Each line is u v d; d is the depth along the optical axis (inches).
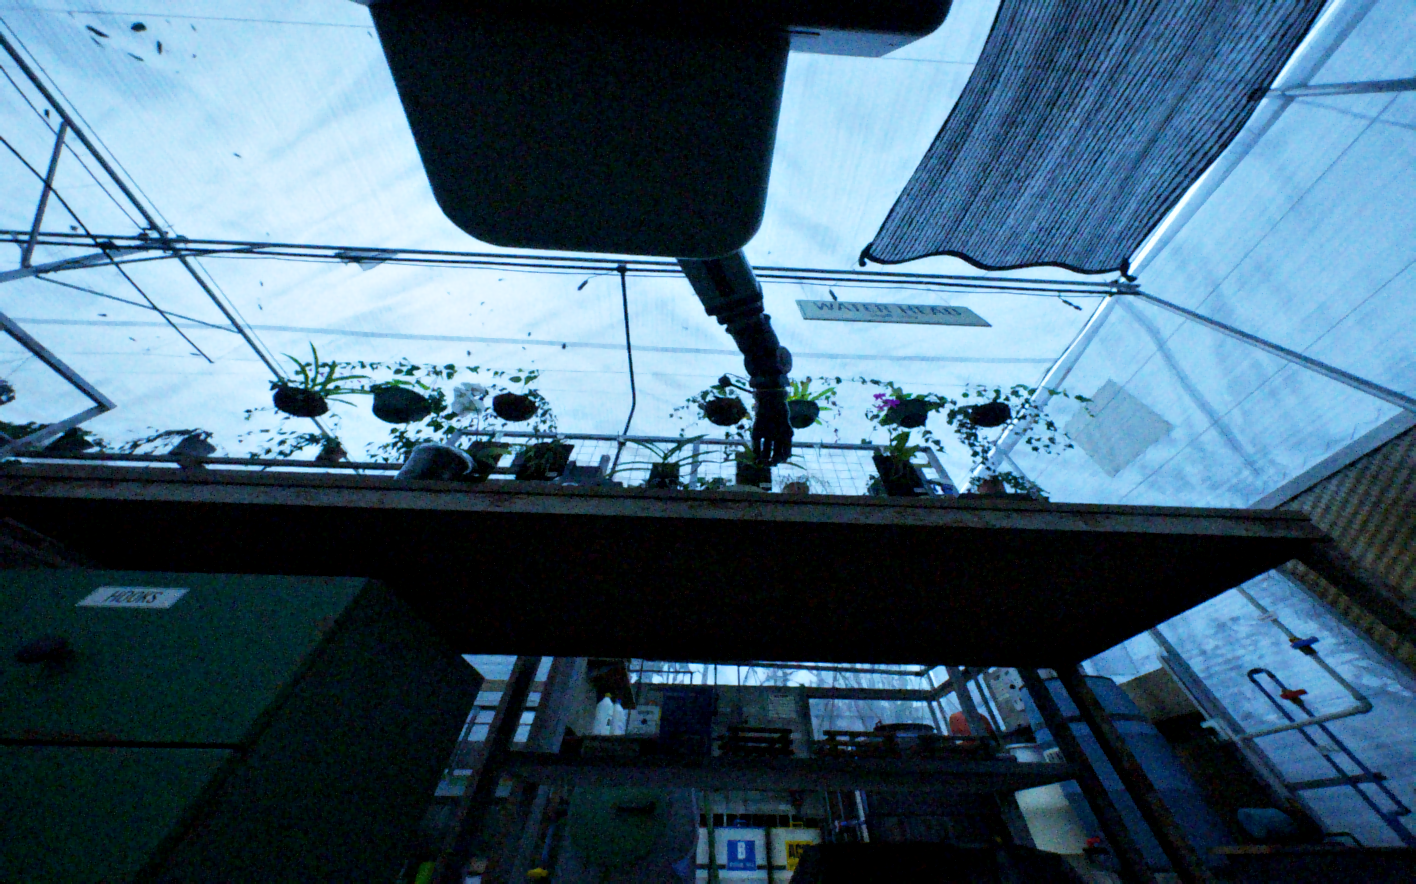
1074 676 41.41
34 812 14.85
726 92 16.75
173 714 17.39
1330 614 73.04
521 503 25.10
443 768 30.93
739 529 28.28
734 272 27.95
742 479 62.11
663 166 18.56
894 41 14.92
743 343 32.11
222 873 16.34
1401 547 66.46
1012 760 105.79
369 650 23.06
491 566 32.16
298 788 19.34
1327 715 67.09
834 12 13.40
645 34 15.60
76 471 25.38
